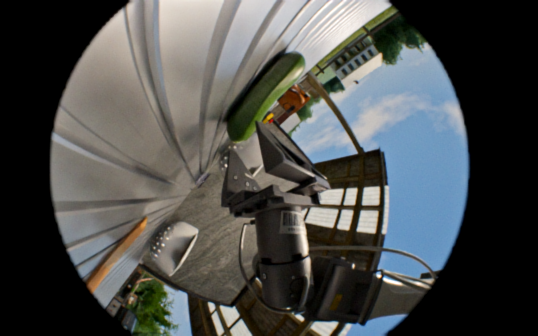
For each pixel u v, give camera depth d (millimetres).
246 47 60
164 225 332
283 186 857
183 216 524
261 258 102
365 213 1252
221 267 538
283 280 77
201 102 95
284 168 96
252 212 122
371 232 1013
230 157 178
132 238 106
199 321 1181
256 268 128
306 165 136
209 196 614
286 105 311
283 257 89
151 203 130
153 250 248
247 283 99
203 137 157
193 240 319
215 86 79
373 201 1260
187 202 551
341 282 76
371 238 959
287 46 100
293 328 630
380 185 1273
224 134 270
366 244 958
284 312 59
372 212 1174
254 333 669
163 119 71
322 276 89
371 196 1330
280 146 140
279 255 91
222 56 53
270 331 685
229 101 130
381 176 1297
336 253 1189
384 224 924
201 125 130
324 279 84
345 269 85
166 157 96
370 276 67
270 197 99
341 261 96
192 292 405
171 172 136
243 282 562
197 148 169
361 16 84
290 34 73
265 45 71
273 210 115
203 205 588
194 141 136
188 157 161
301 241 100
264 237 106
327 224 1649
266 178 805
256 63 93
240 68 87
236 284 539
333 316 50
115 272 75
